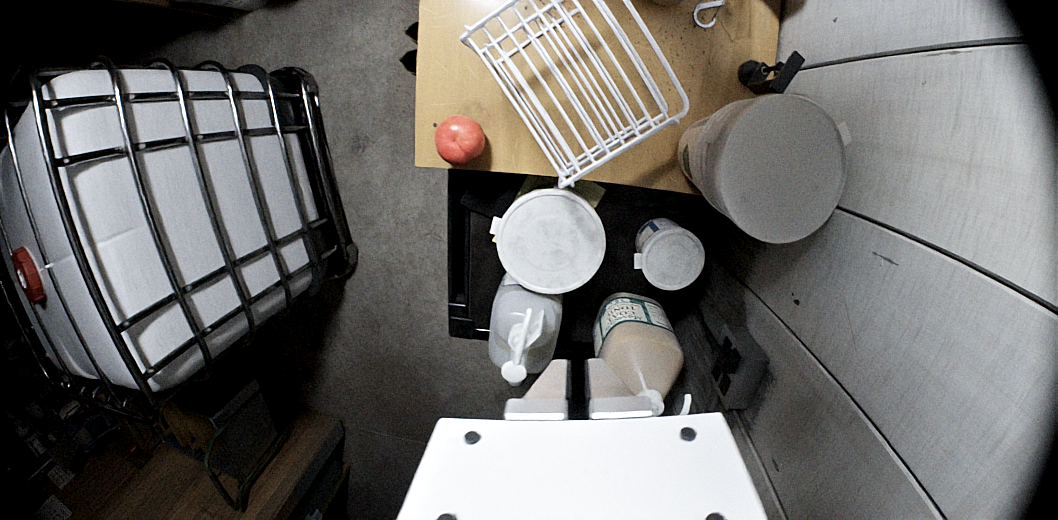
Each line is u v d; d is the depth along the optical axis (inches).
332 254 64.80
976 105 6.46
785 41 18.18
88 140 20.50
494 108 23.33
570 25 14.31
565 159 24.20
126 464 57.74
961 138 7.32
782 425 16.98
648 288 30.96
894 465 9.08
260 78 43.73
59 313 25.94
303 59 54.03
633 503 3.64
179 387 33.26
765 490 16.95
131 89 24.32
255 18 51.00
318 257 56.87
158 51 53.89
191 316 31.95
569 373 6.73
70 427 46.91
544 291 25.58
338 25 51.27
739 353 20.47
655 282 25.84
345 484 103.54
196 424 61.66
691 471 3.89
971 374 6.75
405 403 83.12
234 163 40.03
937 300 8.56
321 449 78.84
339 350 79.17
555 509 3.70
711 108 21.53
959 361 7.31
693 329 33.19
